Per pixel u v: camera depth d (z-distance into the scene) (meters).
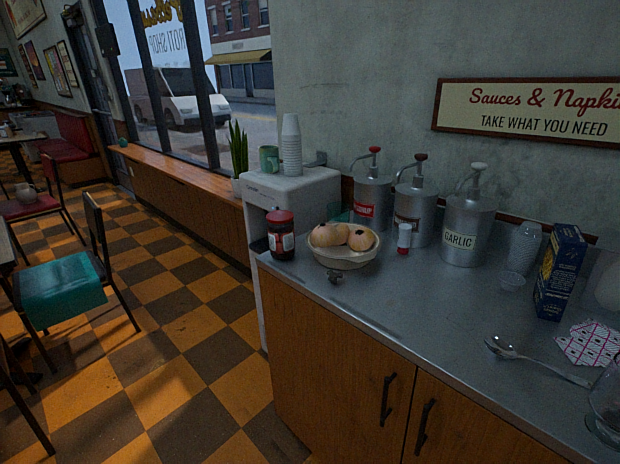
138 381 1.629
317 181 1.252
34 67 6.031
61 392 1.580
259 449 1.321
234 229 2.347
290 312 0.974
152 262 2.677
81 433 1.395
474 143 0.981
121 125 3.446
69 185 4.665
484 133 0.939
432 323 0.733
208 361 1.734
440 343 0.679
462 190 1.056
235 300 2.201
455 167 1.047
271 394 1.547
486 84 0.893
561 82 0.780
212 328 1.961
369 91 1.178
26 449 1.339
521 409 0.543
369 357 0.770
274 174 1.307
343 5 1.138
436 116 1.021
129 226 3.337
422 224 1.008
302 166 1.286
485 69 0.896
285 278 0.926
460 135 1.002
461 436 0.642
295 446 1.328
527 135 0.865
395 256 1.004
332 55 1.240
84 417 1.461
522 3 0.794
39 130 5.769
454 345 0.673
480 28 0.872
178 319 2.040
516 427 0.549
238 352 1.786
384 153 1.221
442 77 0.983
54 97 5.674
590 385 0.579
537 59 0.809
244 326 1.971
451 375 0.608
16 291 1.584
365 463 0.956
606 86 0.727
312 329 0.915
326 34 1.228
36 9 4.381
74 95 4.534
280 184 1.186
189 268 2.581
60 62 4.414
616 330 0.702
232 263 2.567
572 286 0.680
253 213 1.428
